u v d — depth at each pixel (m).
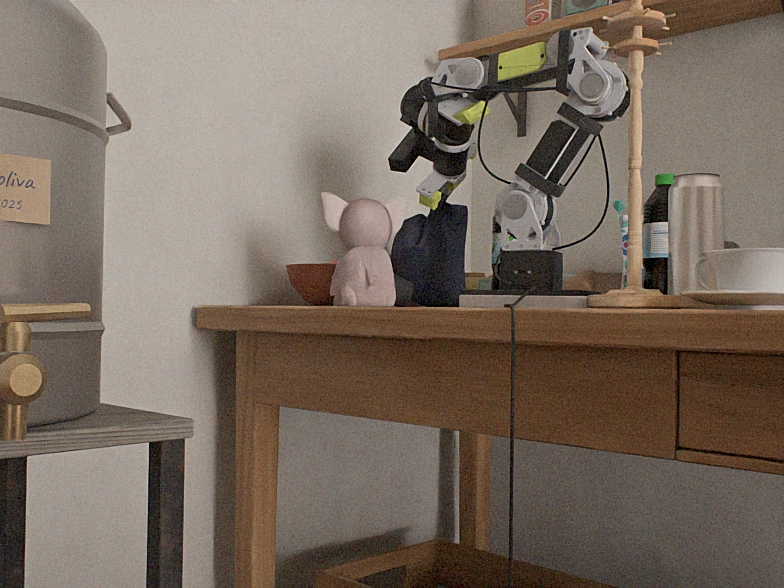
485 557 1.551
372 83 1.718
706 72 1.570
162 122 1.374
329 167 1.633
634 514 1.648
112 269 1.311
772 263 0.858
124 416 0.898
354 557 1.676
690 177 1.053
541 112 1.818
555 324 0.921
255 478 1.361
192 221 1.414
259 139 1.514
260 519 1.368
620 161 1.687
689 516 1.572
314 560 1.602
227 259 1.464
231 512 1.467
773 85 1.487
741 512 1.507
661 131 1.629
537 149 1.234
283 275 1.551
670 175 1.260
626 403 0.914
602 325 0.882
